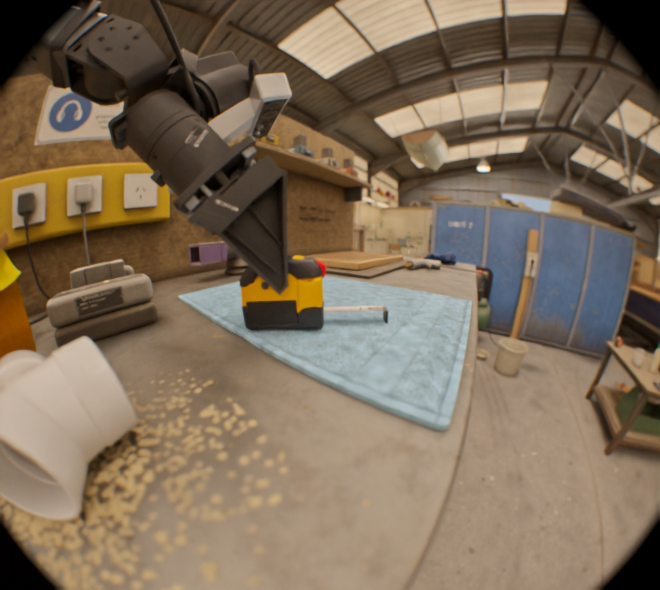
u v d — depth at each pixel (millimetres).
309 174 838
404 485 68
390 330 210
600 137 2328
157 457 70
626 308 1241
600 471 373
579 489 374
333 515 58
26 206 130
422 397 116
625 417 423
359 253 806
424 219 8785
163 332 201
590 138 2678
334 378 138
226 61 112
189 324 225
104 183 281
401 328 214
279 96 117
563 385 1115
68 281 288
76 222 253
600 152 2894
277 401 121
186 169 121
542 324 1745
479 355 1662
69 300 130
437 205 2212
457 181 9601
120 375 121
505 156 6989
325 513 59
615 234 959
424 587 292
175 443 80
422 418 100
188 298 315
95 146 252
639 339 1144
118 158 315
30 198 133
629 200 1325
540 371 1362
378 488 69
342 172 838
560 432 743
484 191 8885
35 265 206
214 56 102
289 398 124
